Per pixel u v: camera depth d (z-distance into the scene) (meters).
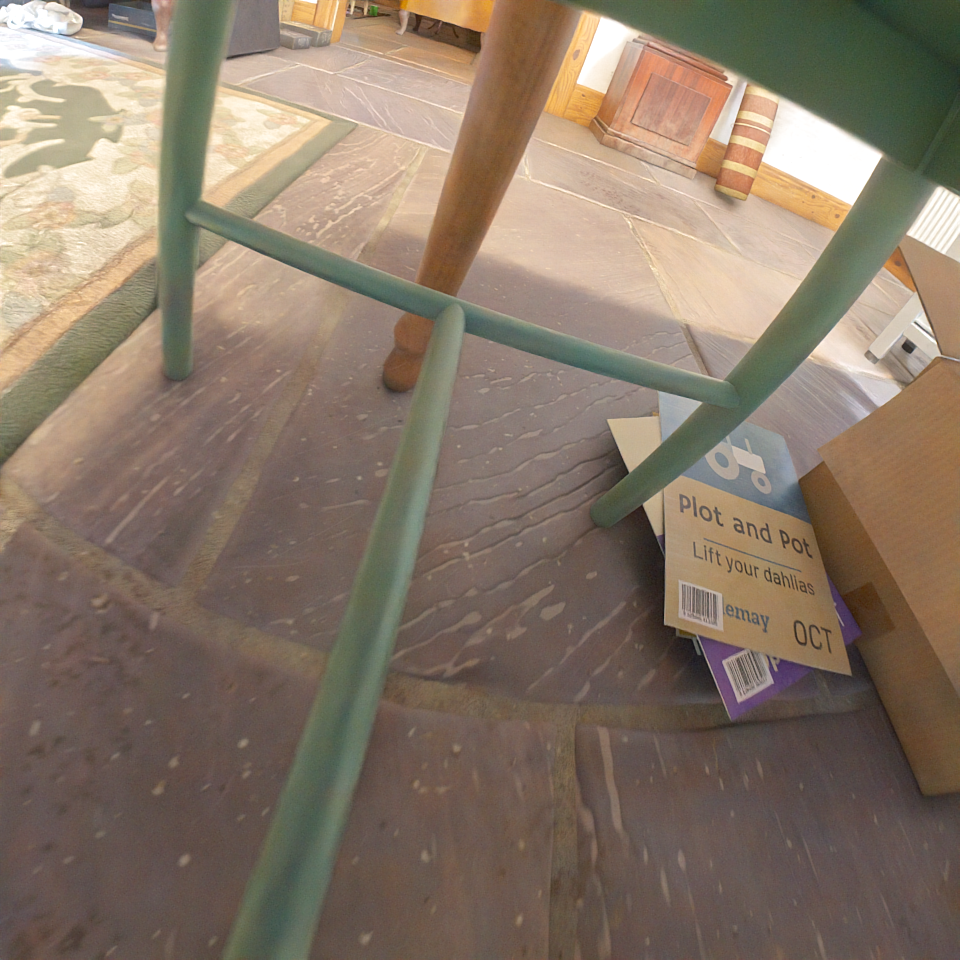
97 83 0.857
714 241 1.049
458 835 0.105
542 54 0.243
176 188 0.241
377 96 1.359
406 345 0.369
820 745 0.124
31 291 0.348
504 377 0.460
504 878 0.085
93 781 0.090
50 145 0.584
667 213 1.141
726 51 0.147
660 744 0.147
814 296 0.183
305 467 0.311
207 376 0.359
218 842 0.084
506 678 0.191
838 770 0.105
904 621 0.163
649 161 1.645
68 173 0.537
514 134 0.270
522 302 0.598
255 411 0.344
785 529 0.275
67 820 0.070
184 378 0.348
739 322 0.690
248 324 0.432
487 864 0.091
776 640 0.185
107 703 0.126
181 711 0.137
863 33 0.125
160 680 0.148
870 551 0.224
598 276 0.718
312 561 0.243
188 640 0.173
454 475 0.337
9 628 0.135
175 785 0.102
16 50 0.918
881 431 0.252
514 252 0.720
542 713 0.172
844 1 0.123
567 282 0.677
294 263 0.248
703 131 1.553
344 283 0.245
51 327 0.325
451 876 0.085
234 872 0.074
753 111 1.399
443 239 0.318
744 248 1.072
